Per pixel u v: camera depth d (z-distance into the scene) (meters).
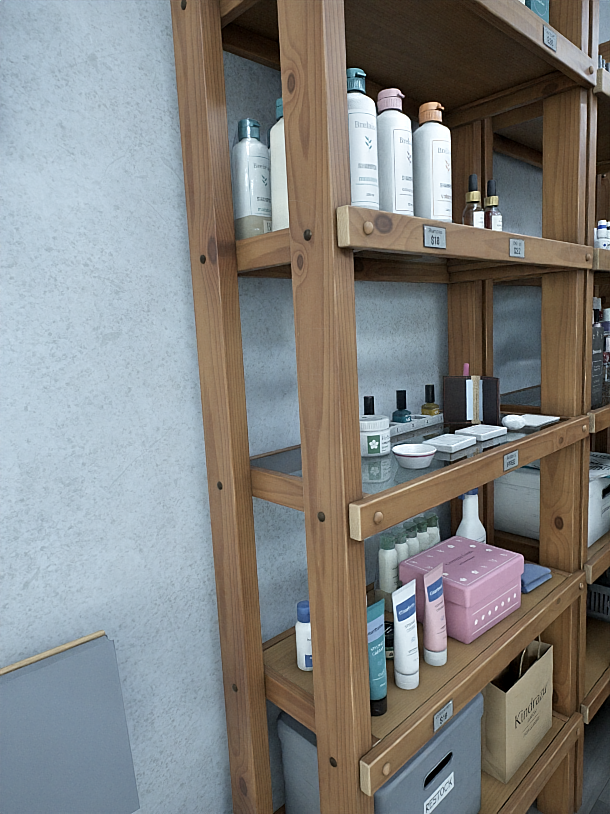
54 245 0.750
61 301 0.761
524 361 1.756
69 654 0.682
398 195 0.750
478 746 1.010
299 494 0.787
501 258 0.863
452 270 1.297
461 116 1.243
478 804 1.026
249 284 0.982
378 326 1.239
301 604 0.920
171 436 0.894
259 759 0.919
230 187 0.805
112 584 0.840
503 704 1.074
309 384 0.689
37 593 0.764
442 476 0.786
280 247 0.748
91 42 0.766
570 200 1.116
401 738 0.759
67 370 0.773
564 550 1.220
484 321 1.348
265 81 0.977
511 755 1.099
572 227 1.120
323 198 0.630
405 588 0.858
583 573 1.211
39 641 0.771
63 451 0.776
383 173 0.750
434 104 0.797
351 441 0.673
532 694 1.146
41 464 0.757
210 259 0.810
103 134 0.786
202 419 0.933
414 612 0.868
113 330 0.815
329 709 0.745
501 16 0.815
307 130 0.634
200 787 0.981
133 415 0.846
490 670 0.930
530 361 1.786
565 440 1.089
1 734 0.622
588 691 1.348
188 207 0.834
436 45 0.953
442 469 0.806
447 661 0.925
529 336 1.769
